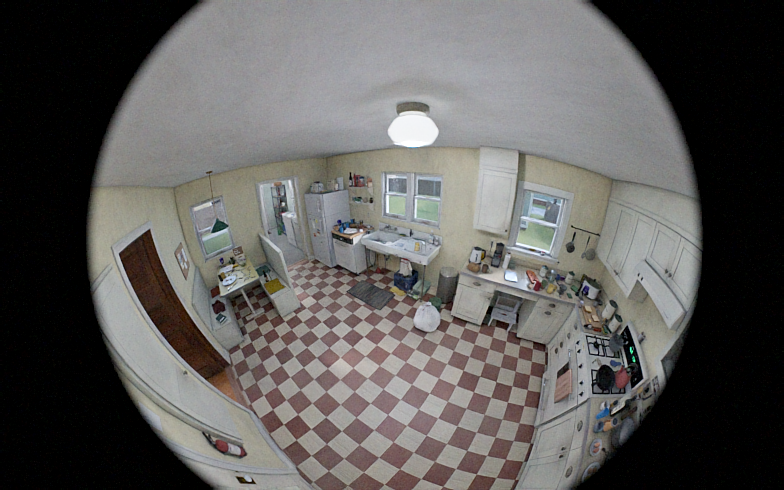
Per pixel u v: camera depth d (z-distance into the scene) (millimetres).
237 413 591
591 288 1217
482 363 1690
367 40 220
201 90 149
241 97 310
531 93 338
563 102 288
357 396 1387
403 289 3166
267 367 1487
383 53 280
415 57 298
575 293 1383
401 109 694
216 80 157
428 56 288
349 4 99
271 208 6161
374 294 3052
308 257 4085
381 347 2046
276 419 895
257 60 177
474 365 1687
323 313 2563
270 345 1818
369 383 1554
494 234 2294
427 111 702
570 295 1386
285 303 2377
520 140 1066
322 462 586
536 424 669
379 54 284
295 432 830
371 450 804
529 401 1013
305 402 1205
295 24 116
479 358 1768
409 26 173
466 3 82
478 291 2064
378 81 449
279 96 417
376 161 3057
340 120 918
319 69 318
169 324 623
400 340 2155
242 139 778
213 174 1839
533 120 571
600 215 1212
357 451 778
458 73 356
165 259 738
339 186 3539
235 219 2427
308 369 1621
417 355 1922
